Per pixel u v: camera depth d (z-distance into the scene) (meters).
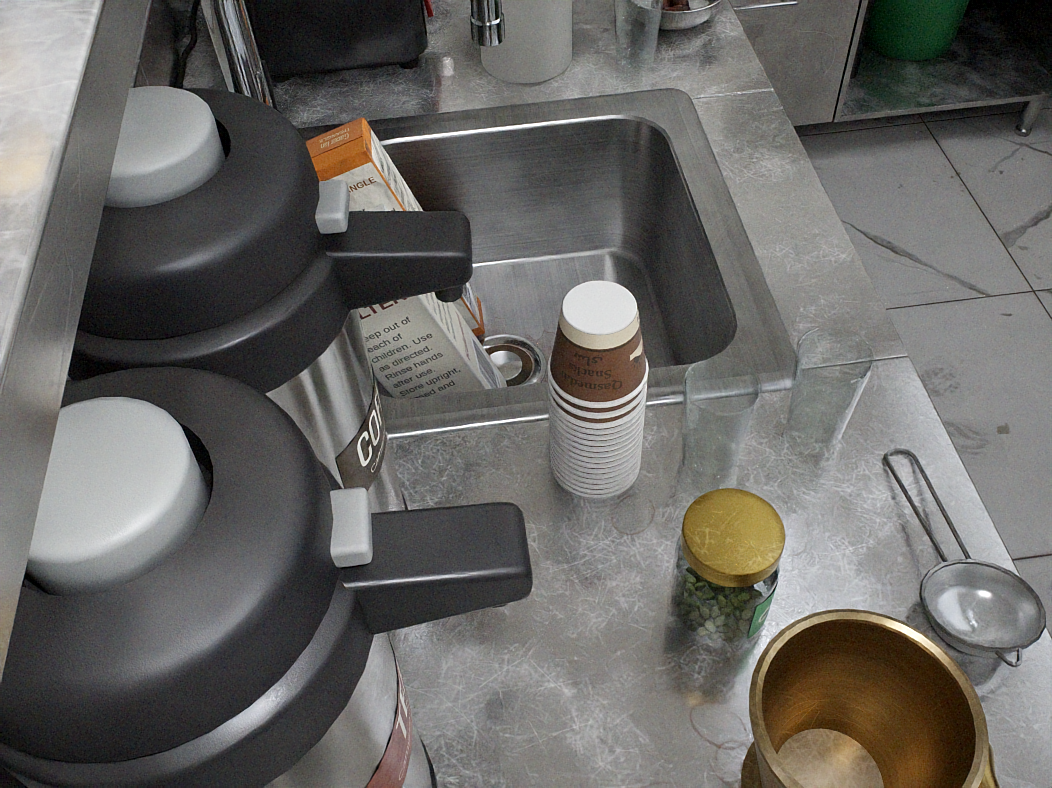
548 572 0.699
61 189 0.194
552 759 0.616
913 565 0.692
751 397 0.792
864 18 2.261
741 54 1.101
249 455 0.341
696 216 0.932
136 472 0.313
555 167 1.068
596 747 0.619
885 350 0.818
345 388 0.526
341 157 0.866
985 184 2.325
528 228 1.121
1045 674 0.639
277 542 0.323
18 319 0.169
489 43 0.750
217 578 0.312
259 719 0.333
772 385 0.794
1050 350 1.995
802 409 0.782
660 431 0.774
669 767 0.610
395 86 1.085
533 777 0.609
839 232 0.911
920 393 0.788
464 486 0.748
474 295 1.064
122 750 0.313
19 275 0.174
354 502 0.360
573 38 1.133
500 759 0.617
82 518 0.303
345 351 0.515
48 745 0.310
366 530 0.353
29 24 0.228
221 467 0.336
